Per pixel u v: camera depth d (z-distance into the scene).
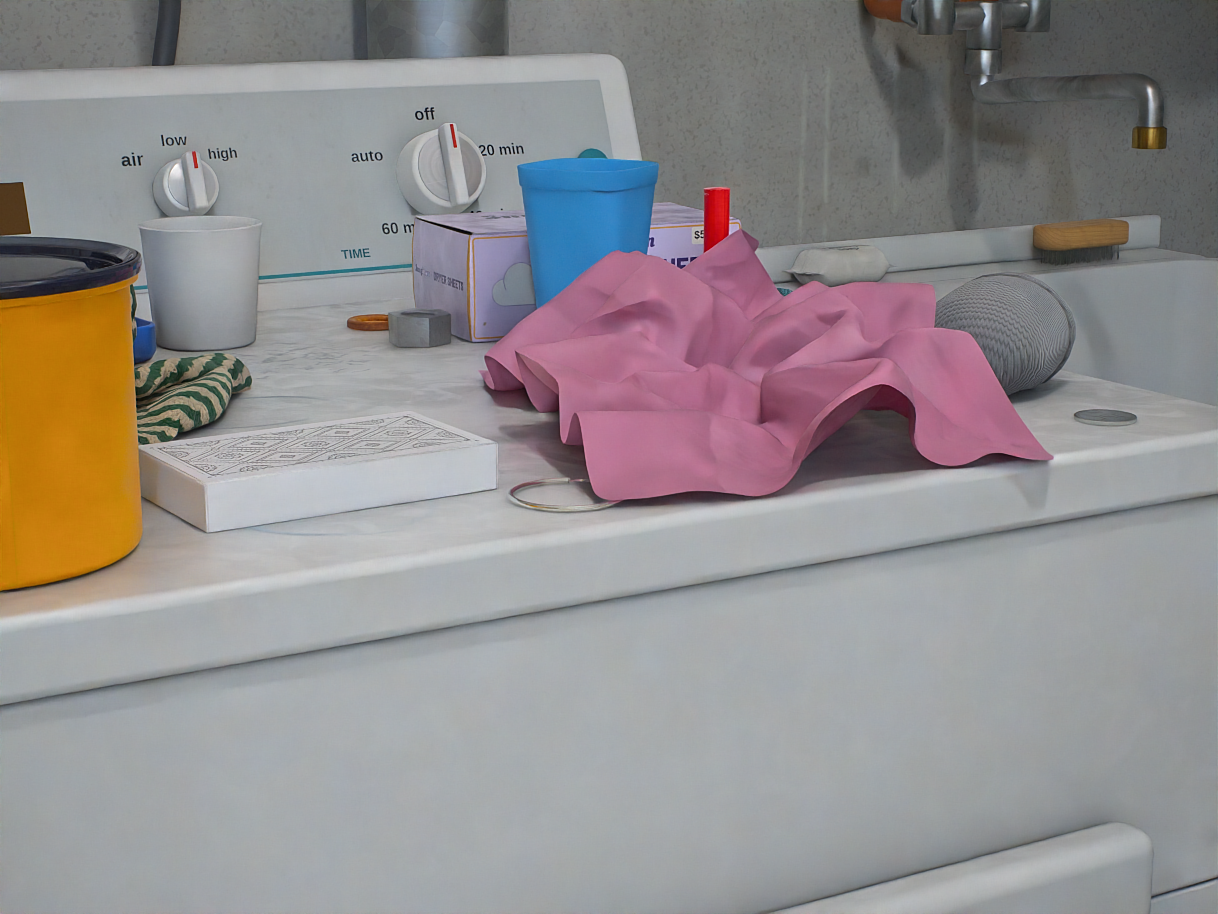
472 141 1.353
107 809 0.734
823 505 0.860
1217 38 2.031
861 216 1.861
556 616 0.811
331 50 1.587
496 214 1.259
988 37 1.735
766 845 0.884
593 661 0.823
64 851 0.729
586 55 1.443
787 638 0.869
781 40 1.784
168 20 1.444
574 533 0.805
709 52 1.752
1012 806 0.951
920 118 1.873
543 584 0.800
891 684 0.901
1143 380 1.923
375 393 1.052
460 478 0.854
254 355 1.151
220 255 1.149
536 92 1.405
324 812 0.777
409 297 1.341
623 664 0.831
